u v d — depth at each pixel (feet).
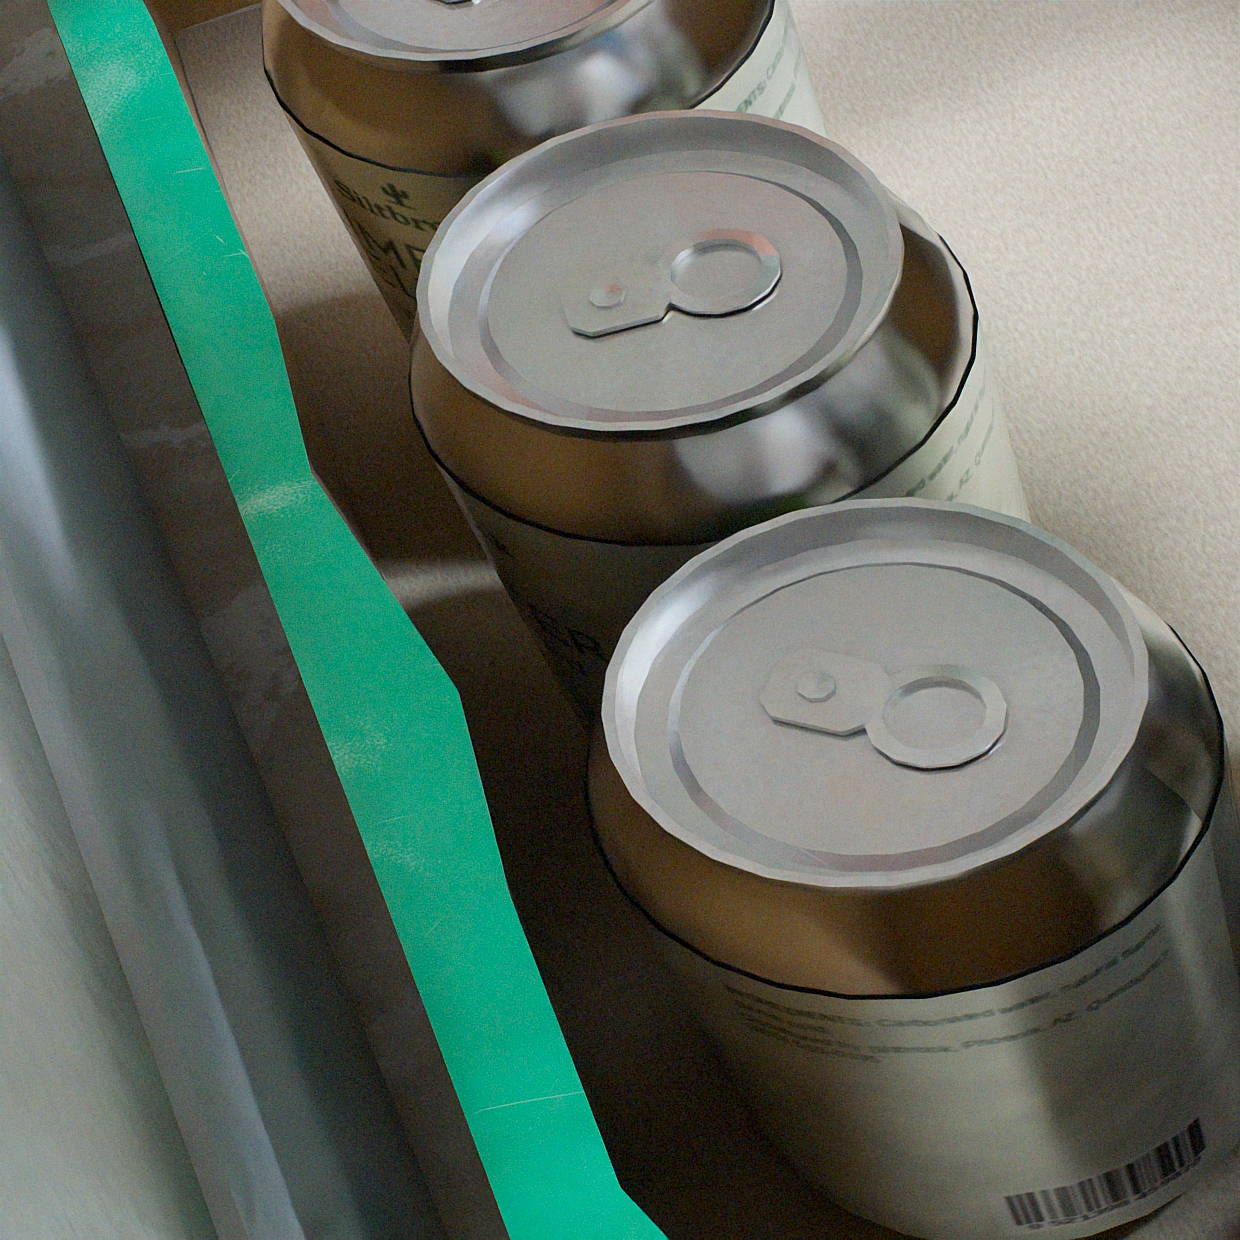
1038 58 1.830
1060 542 1.162
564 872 1.582
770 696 1.163
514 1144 1.044
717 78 1.402
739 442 1.238
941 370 1.273
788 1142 1.361
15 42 2.001
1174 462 1.654
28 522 1.466
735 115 1.311
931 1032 1.164
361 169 1.428
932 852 1.120
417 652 1.165
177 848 1.372
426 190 1.420
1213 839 1.166
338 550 1.198
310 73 1.409
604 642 1.367
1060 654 1.155
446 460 1.306
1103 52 1.823
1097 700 1.146
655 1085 1.507
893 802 1.133
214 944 1.341
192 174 1.323
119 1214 1.079
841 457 1.253
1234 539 1.620
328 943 1.587
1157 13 1.832
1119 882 1.125
